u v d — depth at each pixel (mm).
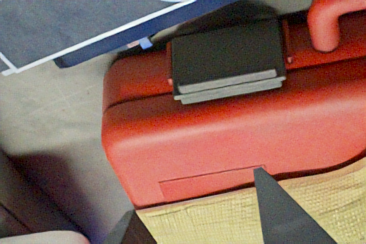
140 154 444
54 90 494
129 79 455
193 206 473
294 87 424
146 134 434
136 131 434
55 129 523
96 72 483
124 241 139
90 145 536
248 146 442
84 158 547
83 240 504
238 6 445
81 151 541
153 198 477
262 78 418
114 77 460
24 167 553
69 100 501
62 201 586
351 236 448
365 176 441
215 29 458
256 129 430
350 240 449
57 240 496
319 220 450
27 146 535
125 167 453
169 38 463
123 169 454
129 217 144
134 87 450
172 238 490
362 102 417
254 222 464
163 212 477
